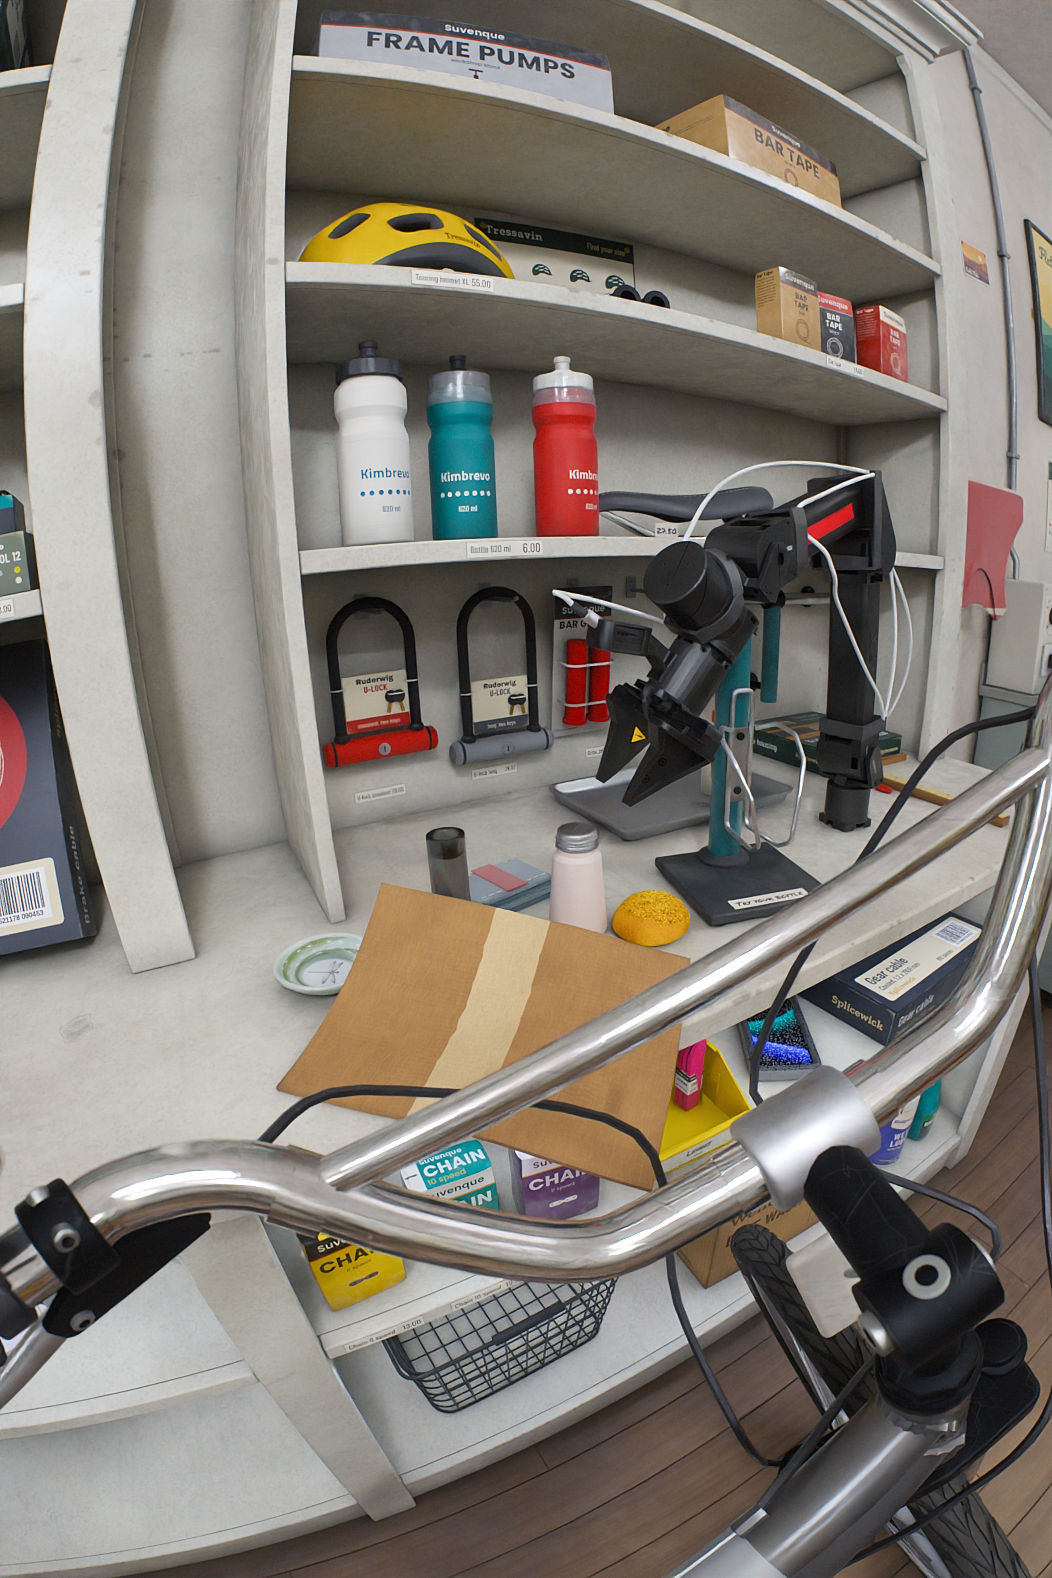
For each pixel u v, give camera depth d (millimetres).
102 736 539
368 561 612
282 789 862
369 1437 599
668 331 690
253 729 859
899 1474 179
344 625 875
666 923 641
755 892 708
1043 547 1720
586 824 649
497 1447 748
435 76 448
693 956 631
